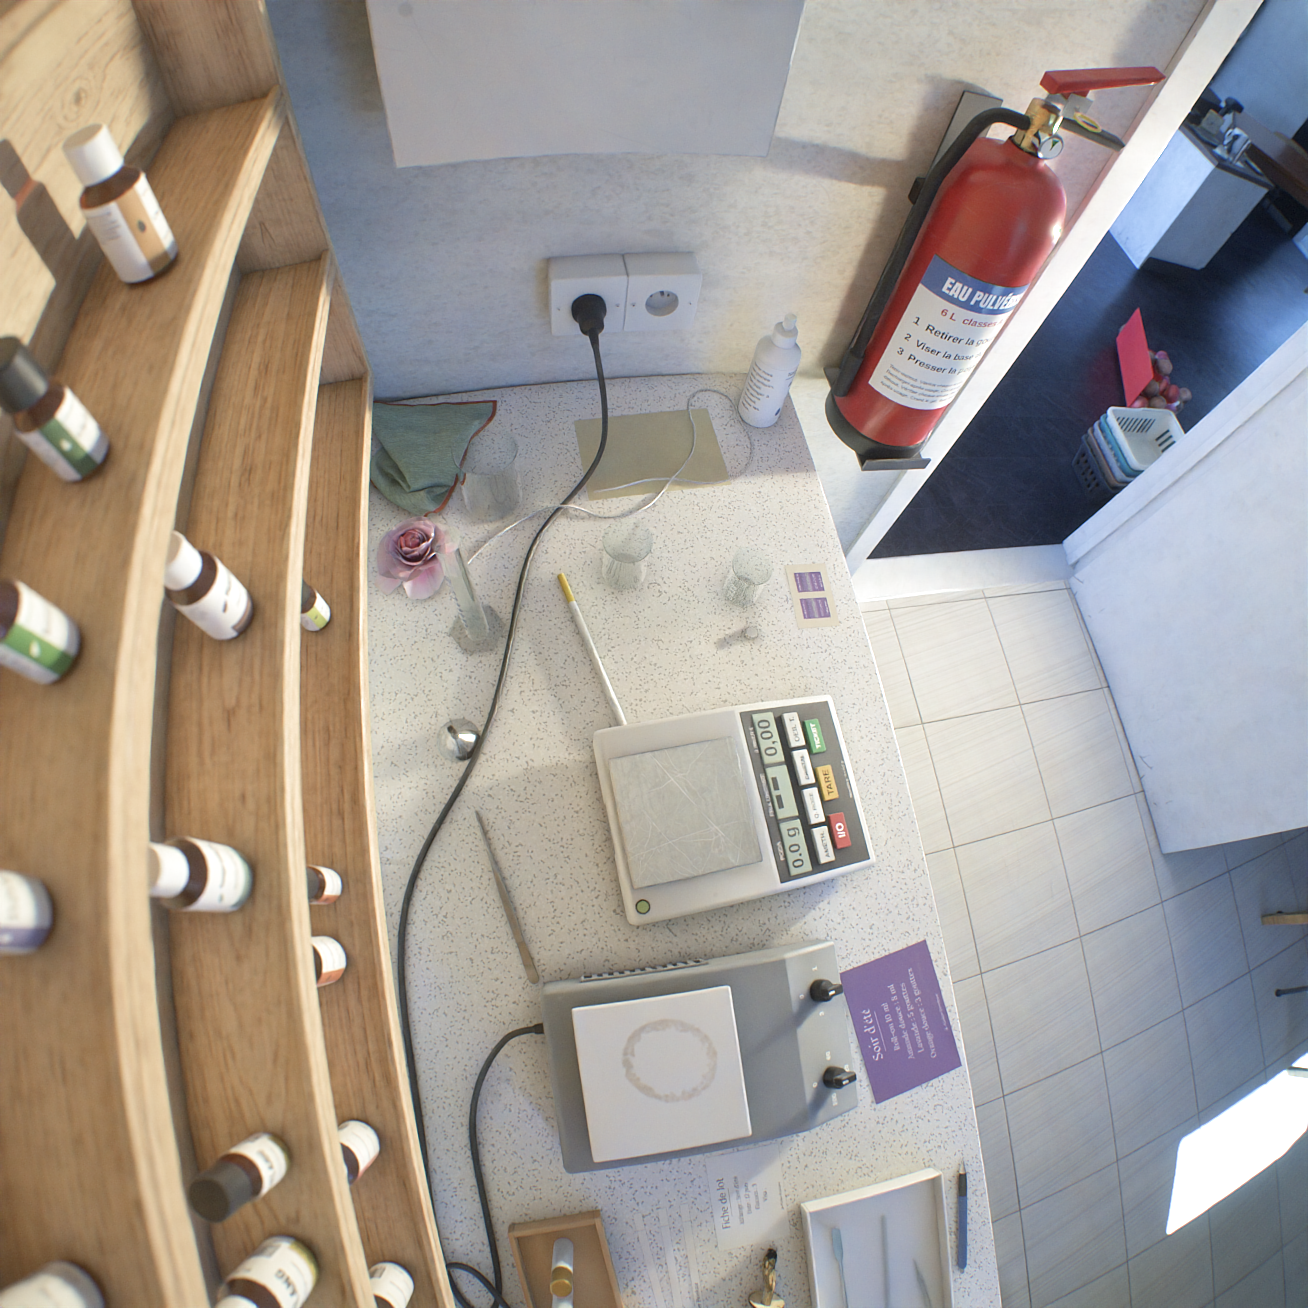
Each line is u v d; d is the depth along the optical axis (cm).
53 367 23.2
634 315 72.6
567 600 74.5
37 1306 9.9
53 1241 12.4
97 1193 13.4
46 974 15.5
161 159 29.4
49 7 11.3
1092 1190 130.9
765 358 75.8
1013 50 47.0
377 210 56.7
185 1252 13.7
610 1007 52.5
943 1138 58.6
